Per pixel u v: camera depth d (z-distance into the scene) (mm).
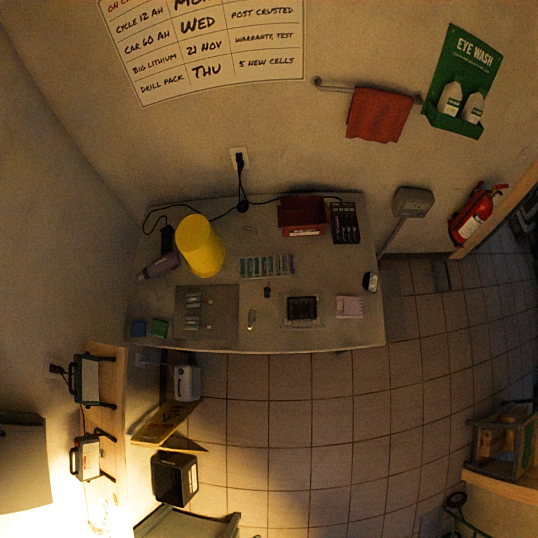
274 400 1508
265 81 649
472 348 1397
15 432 312
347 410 1424
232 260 1041
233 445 1417
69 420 645
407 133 760
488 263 1612
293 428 1425
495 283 1534
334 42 516
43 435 428
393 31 439
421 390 1380
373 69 569
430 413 1303
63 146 680
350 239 990
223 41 525
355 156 912
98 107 641
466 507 836
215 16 454
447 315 1534
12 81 320
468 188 945
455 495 940
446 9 305
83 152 808
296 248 1030
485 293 1525
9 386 385
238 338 925
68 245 770
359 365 1521
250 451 1393
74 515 459
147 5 384
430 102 590
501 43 276
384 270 1650
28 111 445
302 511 1191
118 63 520
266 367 1589
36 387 513
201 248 853
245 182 1084
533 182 690
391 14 394
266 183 1090
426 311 1576
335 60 568
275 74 626
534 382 1069
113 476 620
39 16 242
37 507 275
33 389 496
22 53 305
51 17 274
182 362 1648
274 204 1117
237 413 1495
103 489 594
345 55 547
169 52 531
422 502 1040
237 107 740
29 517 235
